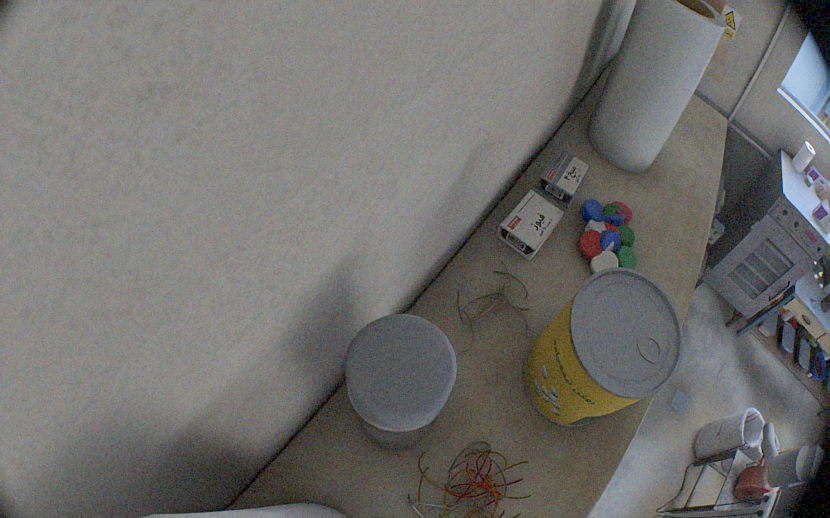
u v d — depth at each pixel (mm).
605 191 486
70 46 56
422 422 221
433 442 345
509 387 369
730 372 2607
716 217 2895
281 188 148
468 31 186
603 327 278
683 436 2389
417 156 227
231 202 130
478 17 185
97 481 134
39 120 59
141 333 124
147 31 70
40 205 70
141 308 118
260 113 117
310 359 273
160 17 71
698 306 2911
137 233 102
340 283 242
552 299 413
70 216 79
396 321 223
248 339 189
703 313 2879
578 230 456
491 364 380
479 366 380
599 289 293
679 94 382
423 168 243
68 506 120
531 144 453
